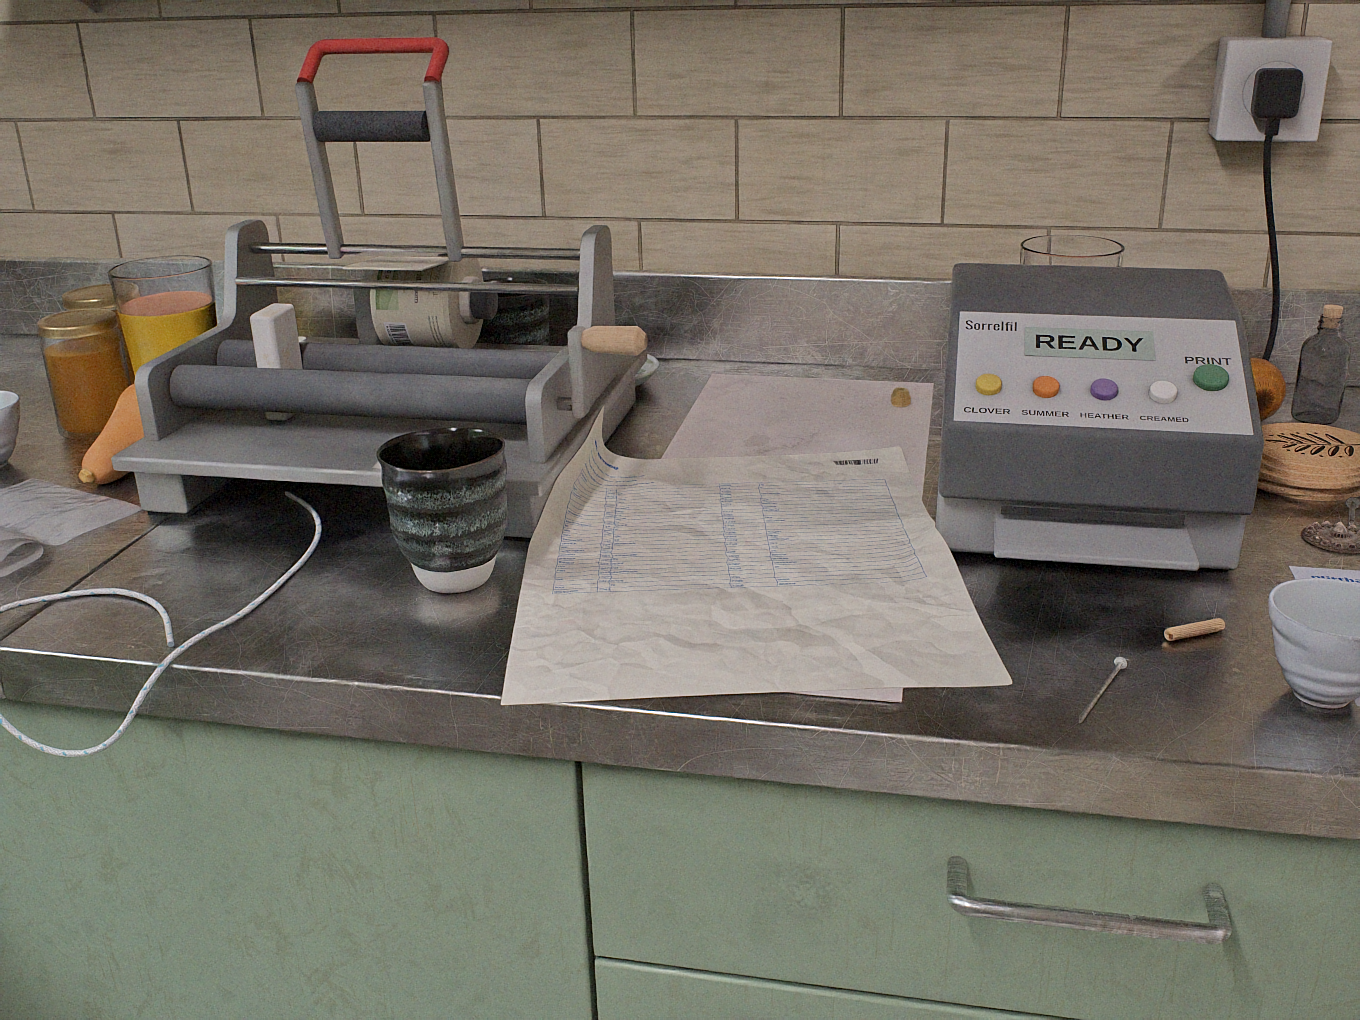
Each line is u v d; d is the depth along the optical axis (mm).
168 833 872
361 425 1023
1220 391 842
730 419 1168
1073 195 1215
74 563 930
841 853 762
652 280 1317
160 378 998
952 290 962
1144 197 1203
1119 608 830
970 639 797
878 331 1288
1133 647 784
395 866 840
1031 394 859
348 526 978
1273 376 1104
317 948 885
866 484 1021
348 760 813
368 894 855
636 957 828
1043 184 1217
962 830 738
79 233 1452
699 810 771
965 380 875
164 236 1431
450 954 861
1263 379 1102
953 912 762
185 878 886
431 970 871
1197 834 708
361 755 809
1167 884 724
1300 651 698
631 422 1173
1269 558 889
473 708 758
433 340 1143
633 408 1208
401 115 1019
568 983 849
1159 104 1169
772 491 1013
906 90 1210
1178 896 726
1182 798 684
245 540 959
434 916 850
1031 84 1185
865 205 1259
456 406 961
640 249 1324
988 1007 792
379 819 827
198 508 1011
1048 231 1233
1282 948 725
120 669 803
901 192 1247
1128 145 1188
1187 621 812
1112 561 812
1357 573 865
